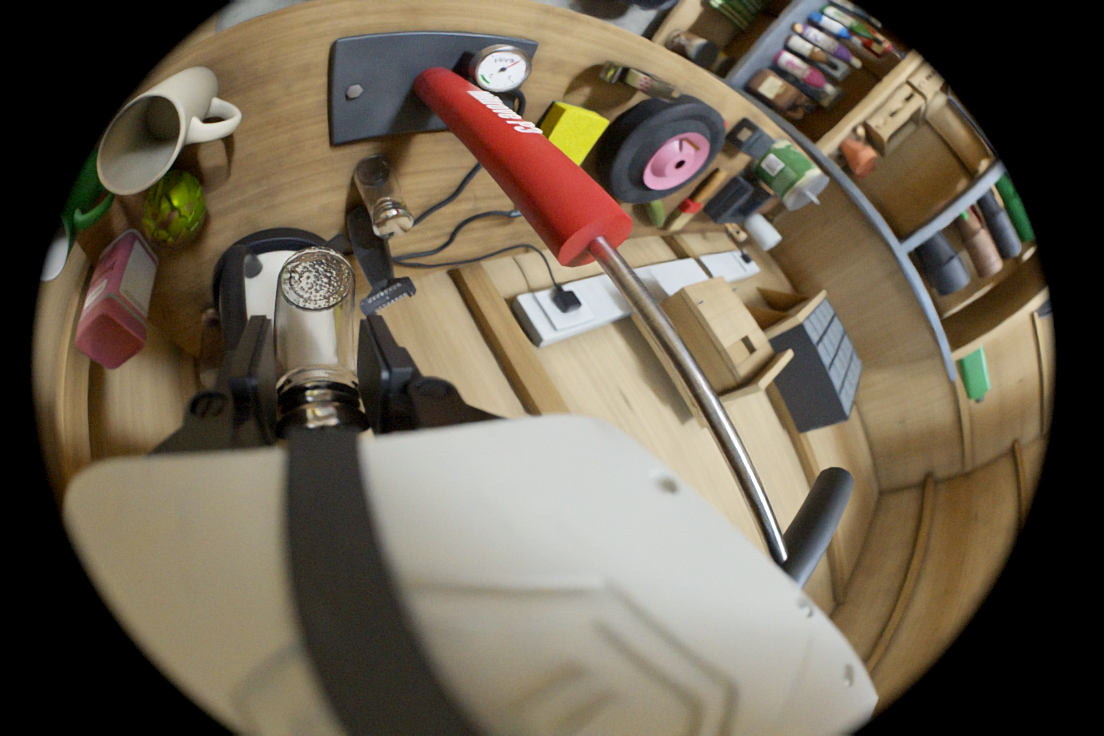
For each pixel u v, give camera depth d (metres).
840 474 0.118
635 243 0.770
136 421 0.141
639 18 0.514
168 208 0.084
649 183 0.410
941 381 0.540
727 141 0.410
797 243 0.995
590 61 0.199
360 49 0.099
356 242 0.269
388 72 0.136
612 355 0.595
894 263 0.630
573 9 0.459
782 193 0.492
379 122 0.185
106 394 0.090
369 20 0.076
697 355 0.496
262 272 0.220
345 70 0.113
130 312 0.092
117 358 0.089
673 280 0.696
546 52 0.176
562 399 0.483
